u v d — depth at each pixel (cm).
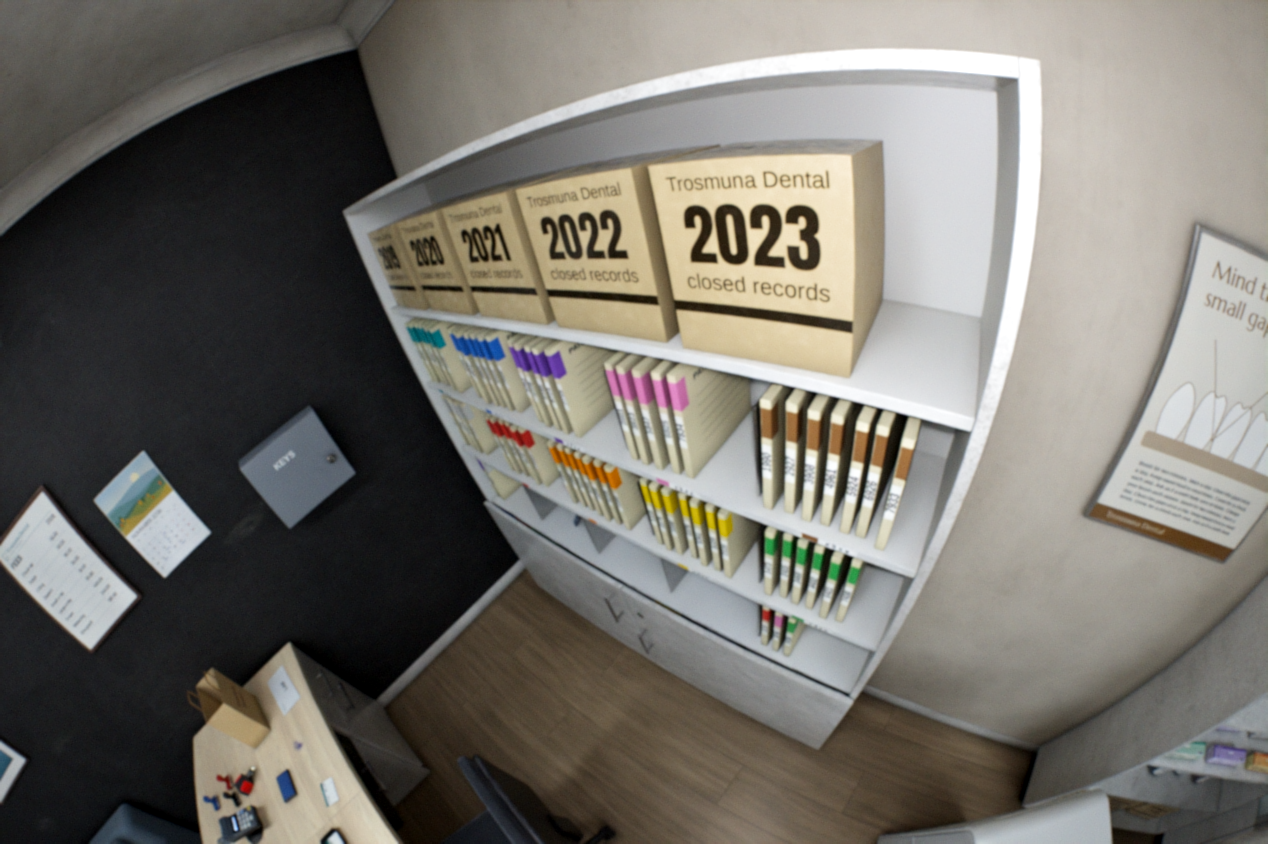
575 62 70.3
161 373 86.4
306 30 78.9
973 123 39.4
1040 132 20.1
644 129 71.4
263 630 126.7
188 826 79.7
